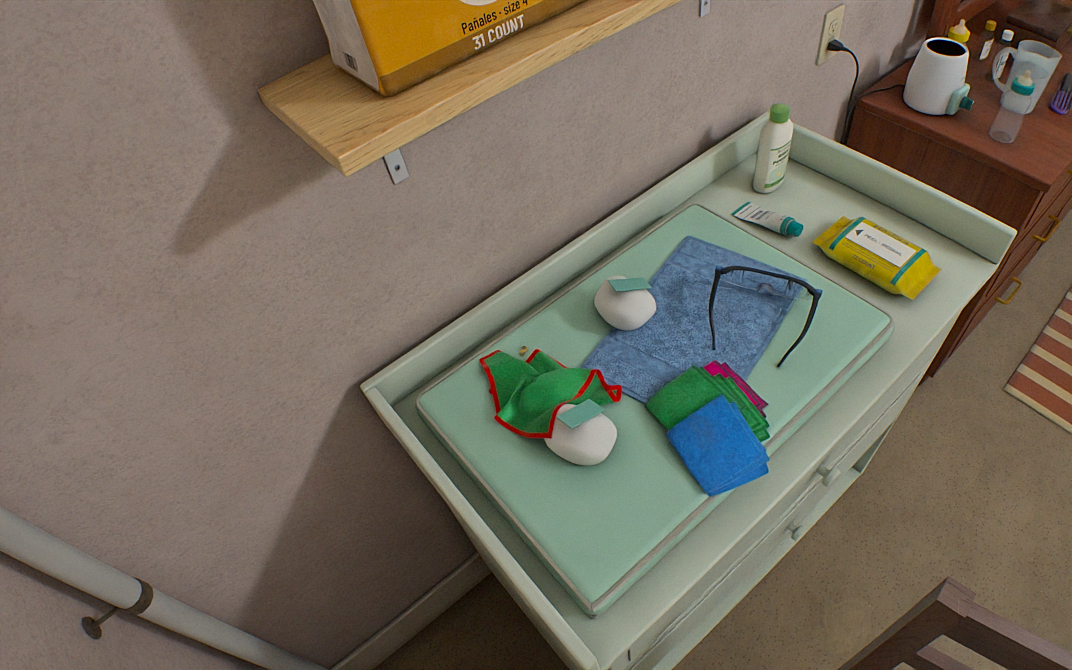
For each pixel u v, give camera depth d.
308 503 1.007
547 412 0.790
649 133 1.016
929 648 0.685
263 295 0.727
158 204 0.584
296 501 0.985
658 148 1.055
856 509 1.607
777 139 1.024
